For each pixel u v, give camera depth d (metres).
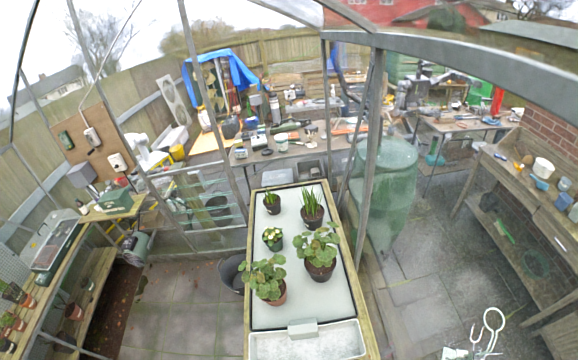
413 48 0.278
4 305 0.699
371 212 1.169
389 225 1.202
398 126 3.618
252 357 0.589
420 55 0.267
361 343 0.594
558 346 0.641
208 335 1.344
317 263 0.698
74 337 0.910
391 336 1.234
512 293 1.207
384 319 1.340
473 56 0.172
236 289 1.456
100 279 1.340
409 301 1.408
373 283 1.579
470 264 1.520
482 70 0.167
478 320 1.149
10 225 0.892
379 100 0.492
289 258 0.954
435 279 1.498
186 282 1.713
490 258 1.508
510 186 1.160
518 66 0.122
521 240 1.267
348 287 0.814
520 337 0.930
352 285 0.830
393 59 4.567
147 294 1.607
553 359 0.702
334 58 0.917
